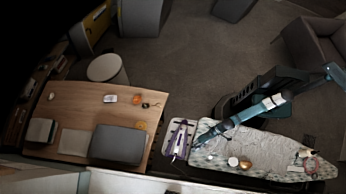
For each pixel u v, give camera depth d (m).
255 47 2.159
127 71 1.617
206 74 2.000
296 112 2.545
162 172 1.996
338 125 2.856
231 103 1.931
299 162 1.630
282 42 2.288
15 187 0.259
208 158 1.327
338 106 2.811
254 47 2.154
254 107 1.111
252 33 2.098
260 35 2.147
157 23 1.345
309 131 2.667
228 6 1.613
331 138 2.834
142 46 1.601
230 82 2.132
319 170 1.723
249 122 2.056
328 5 2.460
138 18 1.157
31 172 0.419
